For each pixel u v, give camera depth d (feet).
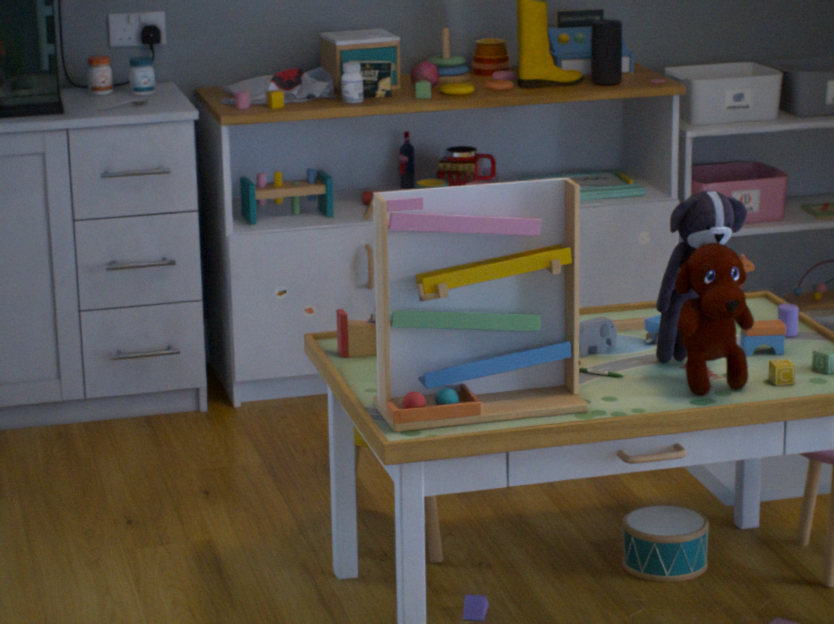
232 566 14.155
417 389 12.234
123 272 16.651
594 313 14.082
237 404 17.311
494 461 11.989
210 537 14.649
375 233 11.885
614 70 17.421
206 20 17.675
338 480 13.696
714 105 18.062
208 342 18.426
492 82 17.333
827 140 19.395
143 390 16.969
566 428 11.866
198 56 17.743
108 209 16.476
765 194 18.413
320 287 17.144
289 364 17.262
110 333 16.763
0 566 14.215
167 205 16.591
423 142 18.375
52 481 15.745
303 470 15.882
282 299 17.088
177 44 17.668
